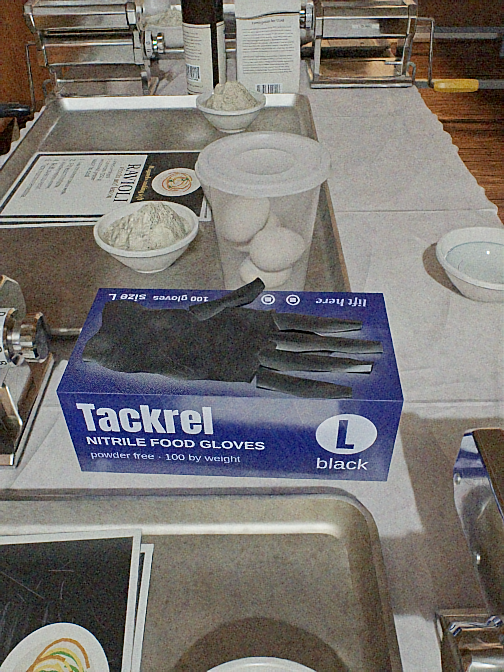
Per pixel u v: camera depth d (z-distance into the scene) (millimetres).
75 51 1046
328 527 421
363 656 356
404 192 819
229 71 1252
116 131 998
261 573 398
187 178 851
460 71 4196
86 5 982
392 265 683
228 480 461
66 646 361
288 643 363
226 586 392
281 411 412
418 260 690
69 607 380
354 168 880
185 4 1001
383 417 411
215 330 445
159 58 1320
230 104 952
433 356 564
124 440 441
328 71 1188
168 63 1304
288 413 413
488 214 767
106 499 419
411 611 380
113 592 387
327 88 1158
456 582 394
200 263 686
